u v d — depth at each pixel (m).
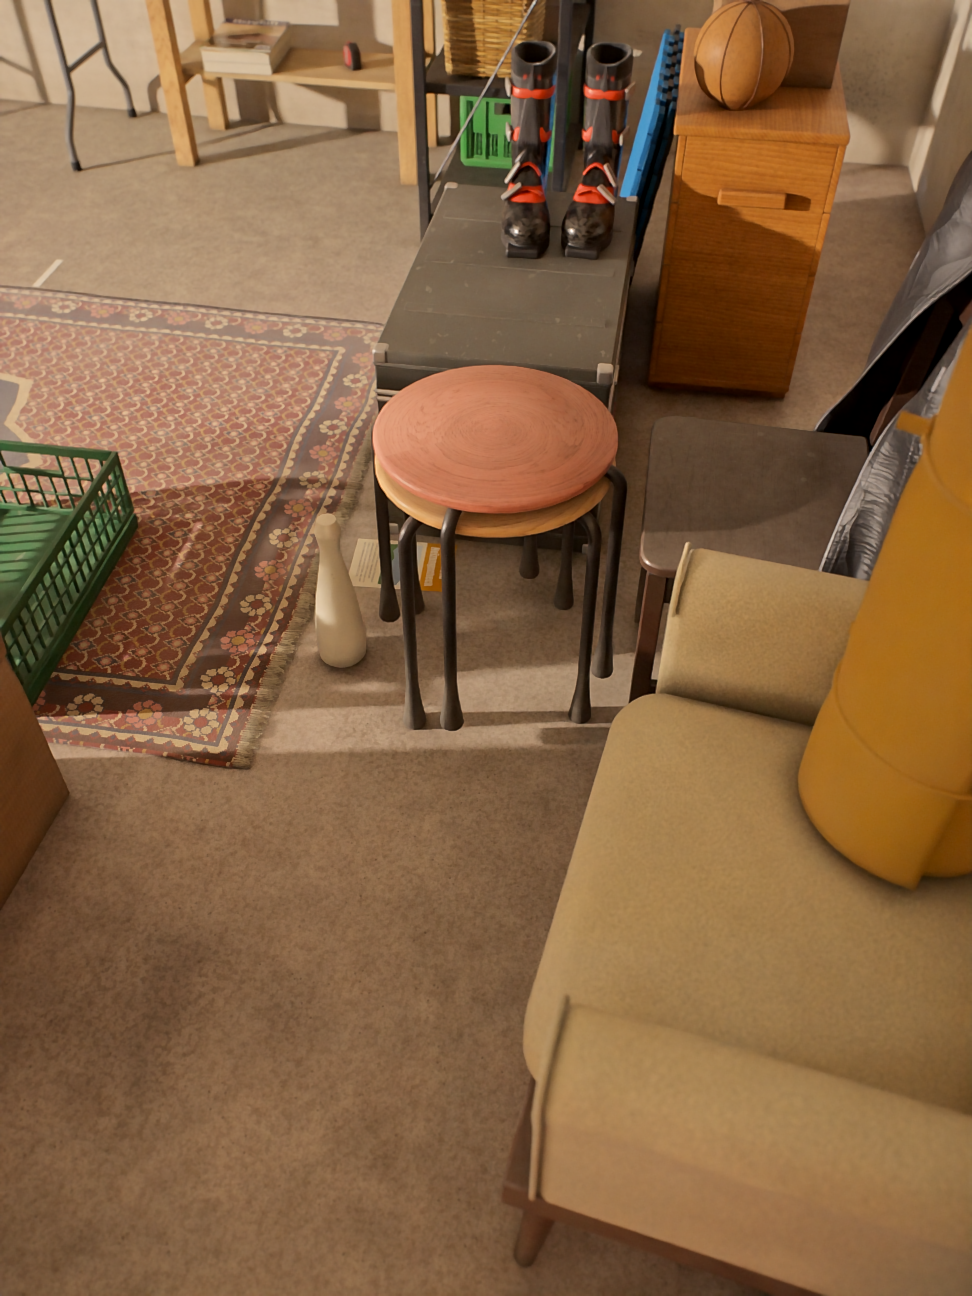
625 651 2.075
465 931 1.653
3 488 2.277
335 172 3.608
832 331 2.923
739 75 2.193
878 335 1.671
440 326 2.072
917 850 1.180
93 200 3.429
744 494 1.676
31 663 2.012
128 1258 1.342
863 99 3.566
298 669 2.032
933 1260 0.946
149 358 2.777
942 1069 1.096
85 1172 1.410
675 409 2.656
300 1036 1.536
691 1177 0.979
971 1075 1.095
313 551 2.259
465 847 1.759
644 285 3.094
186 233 3.283
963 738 1.073
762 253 2.410
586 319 2.093
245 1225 1.367
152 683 1.994
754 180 2.305
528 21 2.849
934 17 3.383
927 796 1.136
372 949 1.631
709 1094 0.912
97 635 2.079
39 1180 1.403
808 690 1.420
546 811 1.811
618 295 2.164
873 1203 0.888
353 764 1.876
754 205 2.319
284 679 2.014
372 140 3.799
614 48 2.255
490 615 2.140
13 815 1.665
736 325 2.536
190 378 2.714
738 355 2.588
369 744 1.907
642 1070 0.925
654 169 2.519
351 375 2.735
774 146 2.253
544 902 1.690
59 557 2.220
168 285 3.058
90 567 2.115
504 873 1.726
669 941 1.183
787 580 1.361
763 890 1.225
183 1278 1.327
